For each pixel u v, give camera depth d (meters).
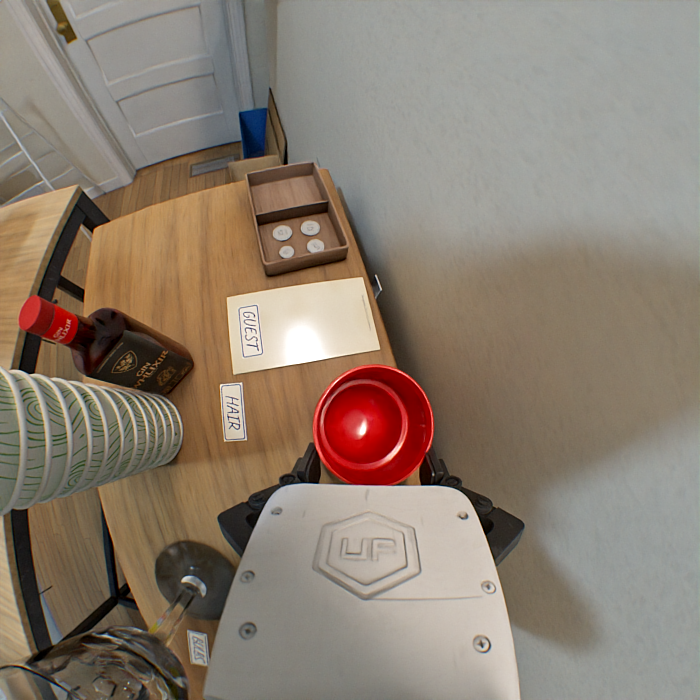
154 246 0.283
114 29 0.452
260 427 0.253
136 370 0.173
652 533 0.058
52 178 0.869
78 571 0.704
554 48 0.051
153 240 0.284
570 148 0.070
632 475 0.072
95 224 0.345
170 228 0.291
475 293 0.168
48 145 0.699
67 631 0.579
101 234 0.278
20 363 0.225
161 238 0.286
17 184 0.748
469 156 0.128
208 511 0.226
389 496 0.109
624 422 0.077
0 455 0.056
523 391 0.142
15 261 0.236
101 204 1.141
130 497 0.216
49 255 0.258
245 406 0.256
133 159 1.133
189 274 0.280
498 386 0.165
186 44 0.668
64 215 0.269
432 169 0.167
